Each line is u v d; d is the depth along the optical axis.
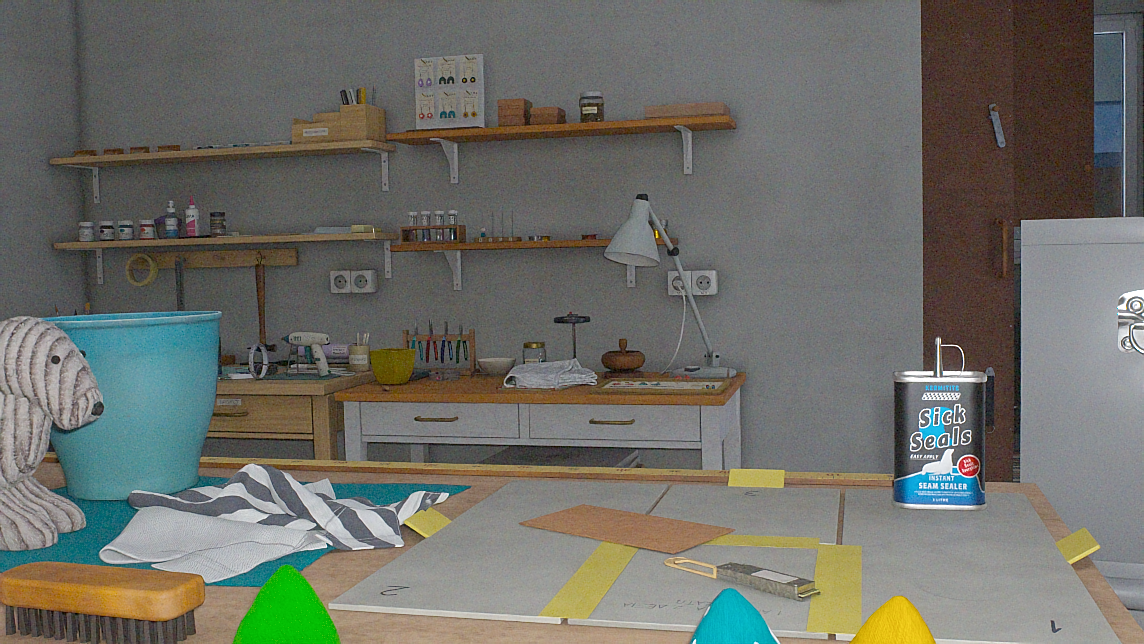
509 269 3.145
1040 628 0.619
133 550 0.816
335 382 2.824
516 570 0.763
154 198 3.412
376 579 0.748
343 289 3.228
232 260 3.338
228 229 3.356
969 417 0.894
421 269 3.210
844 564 0.756
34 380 0.849
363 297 3.261
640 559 0.783
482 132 2.958
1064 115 3.550
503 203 3.136
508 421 2.672
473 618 0.675
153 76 3.384
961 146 3.290
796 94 2.917
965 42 3.271
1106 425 1.102
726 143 2.971
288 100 3.278
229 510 0.866
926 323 3.319
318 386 2.765
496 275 3.156
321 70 3.245
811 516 0.895
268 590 0.614
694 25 2.970
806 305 2.949
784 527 0.862
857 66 2.874
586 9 3.040
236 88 3.317
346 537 0.860
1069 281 1.109
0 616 0.694
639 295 3.058
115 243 3.268
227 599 0.723
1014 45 3.504
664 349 3.051
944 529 0.842
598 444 2.624
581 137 3.068
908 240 2.873
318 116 3.235
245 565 0.785
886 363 2.908
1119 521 1.103
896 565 0.751
